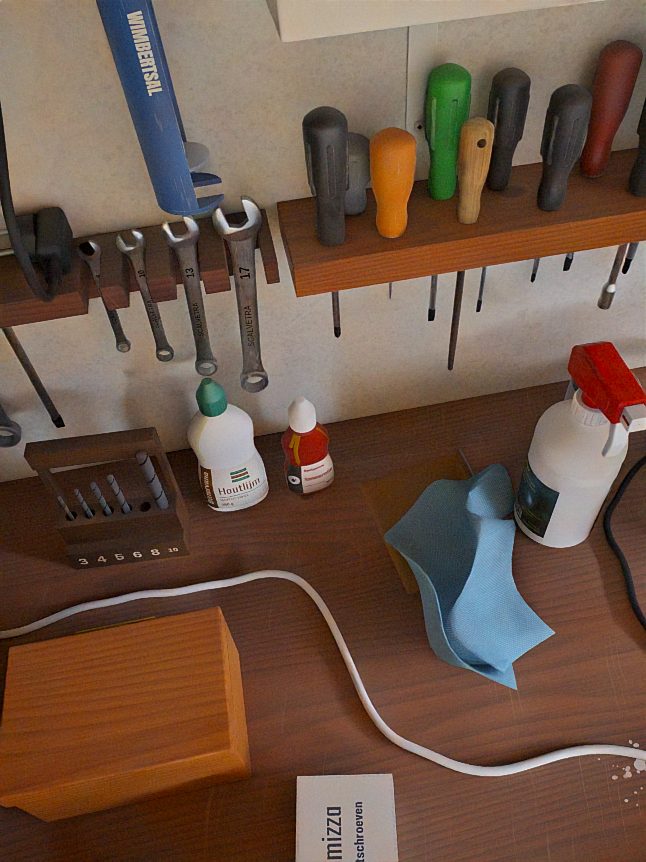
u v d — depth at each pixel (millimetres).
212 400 611
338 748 578
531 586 662
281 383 743
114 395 710
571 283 711
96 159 521
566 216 541
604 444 577
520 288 703
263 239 550
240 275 587
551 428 595
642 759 560
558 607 647
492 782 555
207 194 560
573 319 753
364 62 504
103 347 659
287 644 638
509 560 651
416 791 554
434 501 696
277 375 732
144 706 511
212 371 664
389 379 770
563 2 287
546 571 671
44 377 674
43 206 541
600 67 511
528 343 768
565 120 484
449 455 766
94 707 512
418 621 646
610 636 627
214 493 703
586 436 577
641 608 642
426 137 535
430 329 723
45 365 663
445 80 487
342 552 696
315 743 582
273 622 653
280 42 483
